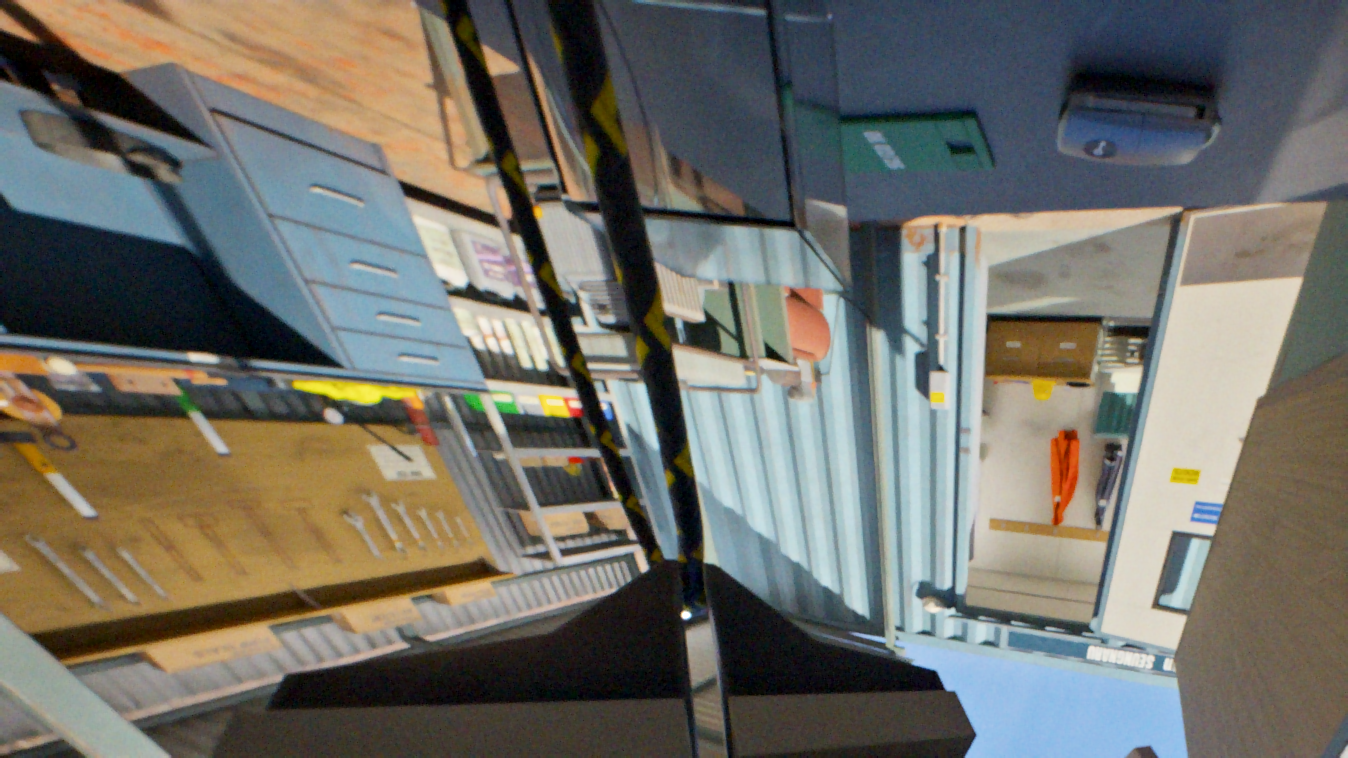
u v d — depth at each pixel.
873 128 0.234
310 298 1.993
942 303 2.628
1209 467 2.517
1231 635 1.251
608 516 3.611
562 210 1.534
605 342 1.722
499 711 0.053
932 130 0.233
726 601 0.092
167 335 2.027
